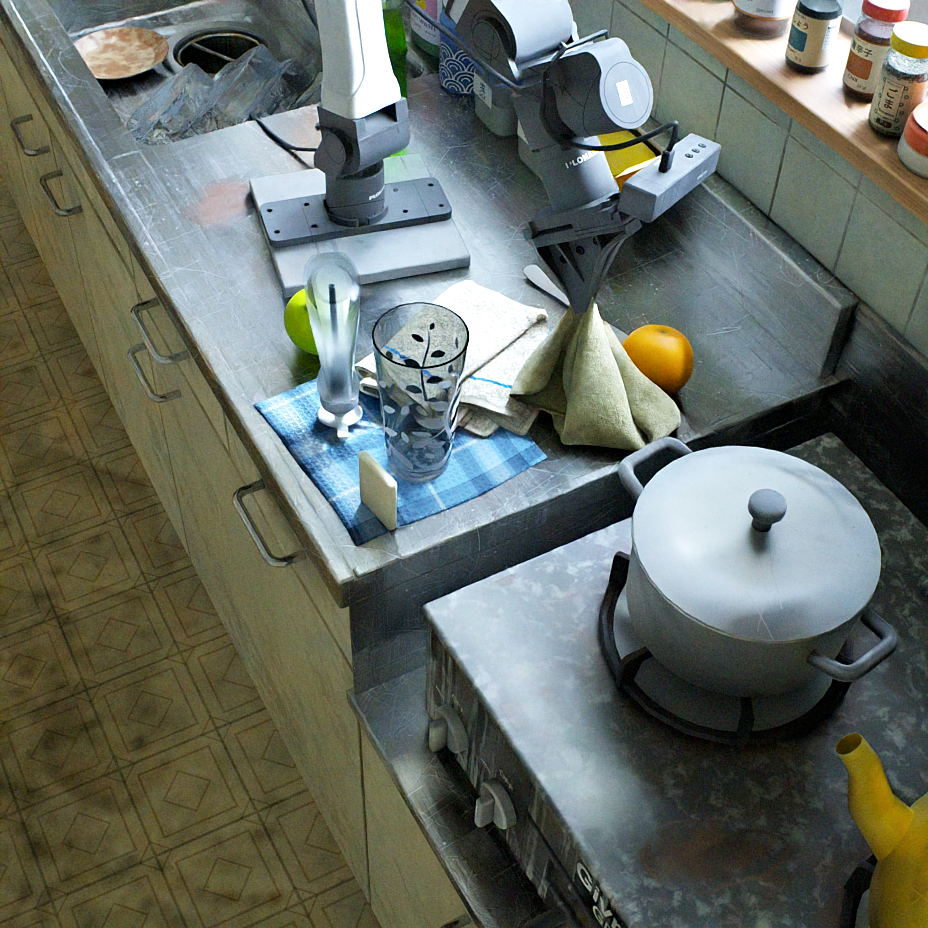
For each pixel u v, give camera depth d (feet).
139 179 4.732
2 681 6.238
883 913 2.551
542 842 3.192
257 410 3.916
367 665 3.813
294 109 5.082
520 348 4.014
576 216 3.457
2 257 8.512
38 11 5.629
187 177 4.745
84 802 5.806
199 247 4.457
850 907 2.815
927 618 3.411
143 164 4.800
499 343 3.962
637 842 2.952
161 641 6.435
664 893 2.865
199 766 5.957
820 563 2.952
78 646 6.397
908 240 3.596
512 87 3.314
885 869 2.596
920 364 3.695
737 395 4.014
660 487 3.135
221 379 3.986
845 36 3.940
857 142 3.516
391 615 3.691
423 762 3.749
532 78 3.446
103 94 5.141
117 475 7.193
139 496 7.090
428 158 4.861
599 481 3.755
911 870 2.501
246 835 5.724
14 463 7.235
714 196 4.237
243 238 4.497
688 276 4.414
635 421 3.827
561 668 3.281
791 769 3.090
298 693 4.917
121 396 6.664
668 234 4.568
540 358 3.813
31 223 7.882
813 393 4.031
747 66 3.812
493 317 4.050
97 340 6.793
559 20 3.352
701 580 2.922
